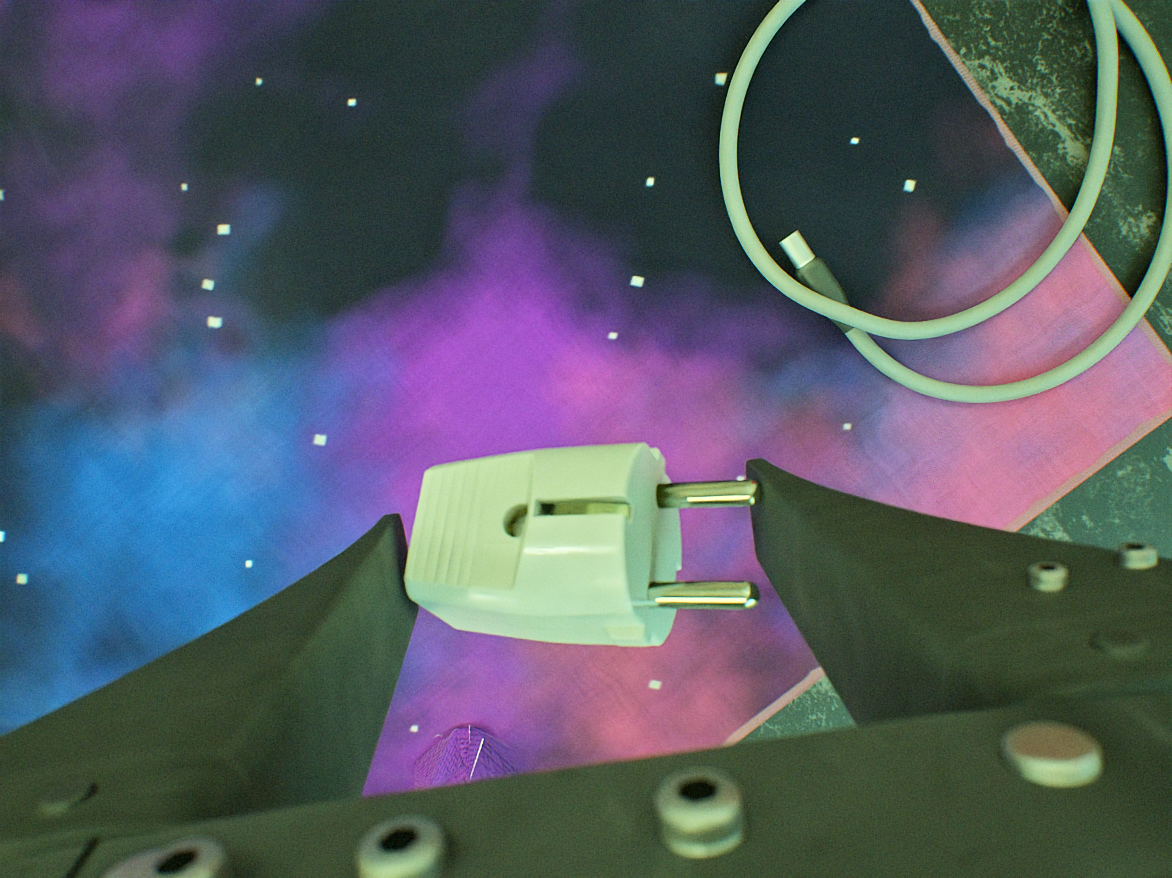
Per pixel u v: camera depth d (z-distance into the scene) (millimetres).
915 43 426
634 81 429
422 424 448
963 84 428
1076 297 440
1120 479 451
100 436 450
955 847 57
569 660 462
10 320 443
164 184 435
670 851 60
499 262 439
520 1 425
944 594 102
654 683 463
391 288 441
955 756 66
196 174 435
